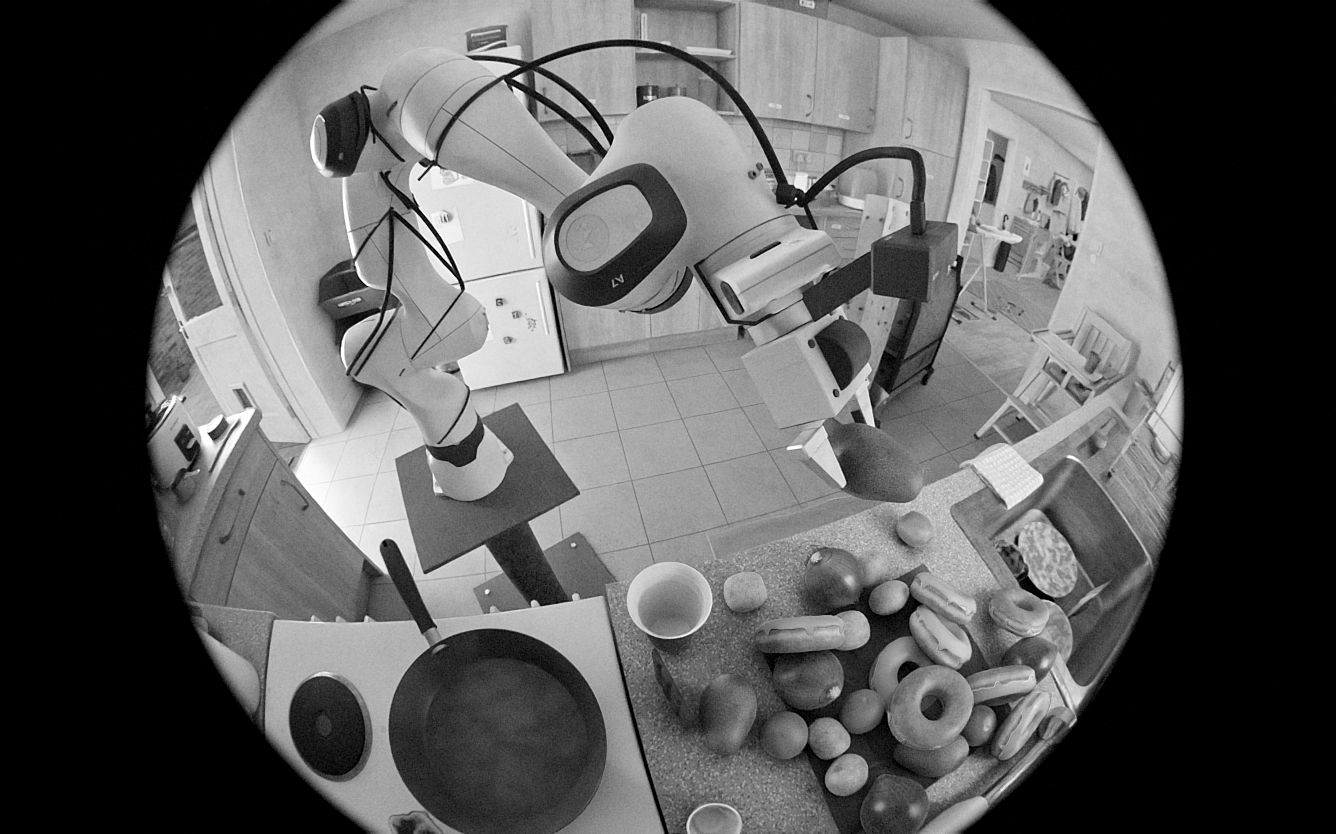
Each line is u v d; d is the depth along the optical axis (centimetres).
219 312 122.2
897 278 15.8
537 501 72.6
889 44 152.4
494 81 25.9
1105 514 48.0
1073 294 145.9
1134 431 47.7
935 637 31.7
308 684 29.5
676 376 232.1
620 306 29.2
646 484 172.4
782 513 158.9
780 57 163.3
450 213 154.9
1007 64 120.5
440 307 51.4
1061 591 49.4
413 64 24.0
